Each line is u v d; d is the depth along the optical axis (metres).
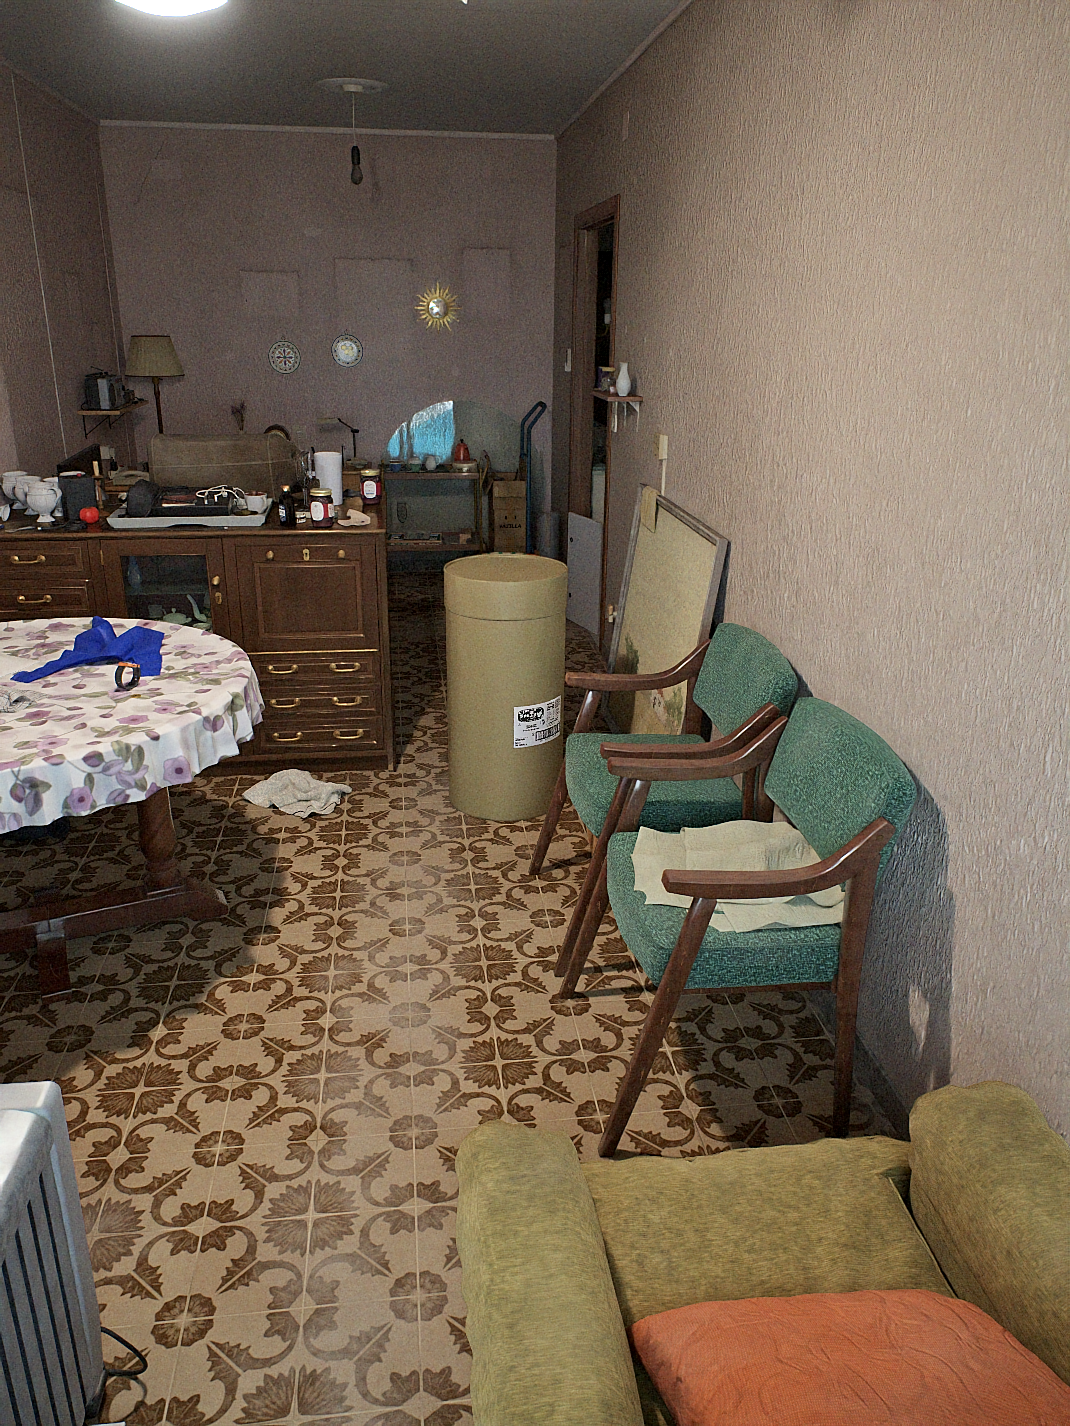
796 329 2.666
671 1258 1.388
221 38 4.082
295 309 6.367
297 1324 1.803
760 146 2.875
